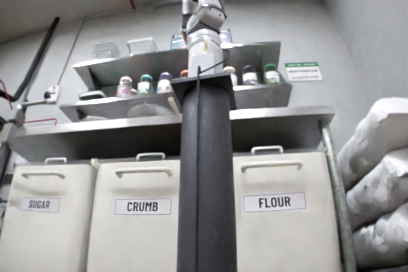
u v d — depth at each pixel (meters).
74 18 2.567
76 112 1.619
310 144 1.143
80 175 0.935
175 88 0.614
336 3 1.905
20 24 2.553
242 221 0.786
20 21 2.517
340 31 1.929
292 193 0.801
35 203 0.906
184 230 0.459
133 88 1.932
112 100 1.559
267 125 1.011
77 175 0.937
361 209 0.934
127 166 0.925
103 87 1.987
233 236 0.461
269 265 0.715
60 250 0.812
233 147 1.172
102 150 1.210
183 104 0.614
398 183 0.666
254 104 1.581
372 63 1.506
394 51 1.239
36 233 0.851
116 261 0.777
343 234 0.759
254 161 0.869
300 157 0.852
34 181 0.951
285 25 2.053
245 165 0.817
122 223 0.832
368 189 0.873
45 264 0.794
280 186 0.818
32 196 0.922
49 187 0.930
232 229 0.465
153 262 0.763
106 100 1.567
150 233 0.806
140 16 2.381
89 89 2.002
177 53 1.698
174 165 0.903
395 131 0.747
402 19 1.108
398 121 0.724
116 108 1.624
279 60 1.873
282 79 1.785
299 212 0.772
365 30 1.527
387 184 0.726
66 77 2.122
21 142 1.149
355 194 0.972
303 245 0.725
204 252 0.425
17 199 0.925
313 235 0.733
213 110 0.562
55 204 0.893
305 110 0.951
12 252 0.826
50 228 0.853
